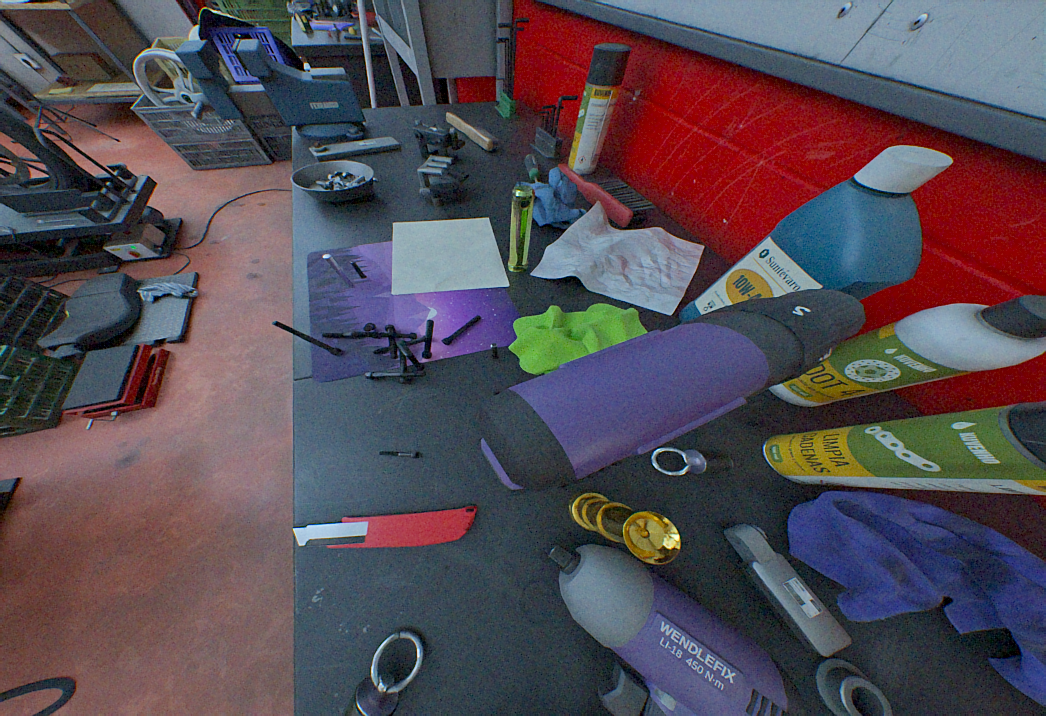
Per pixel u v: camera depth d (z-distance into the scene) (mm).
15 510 952
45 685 736
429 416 310
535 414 90
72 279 1557
